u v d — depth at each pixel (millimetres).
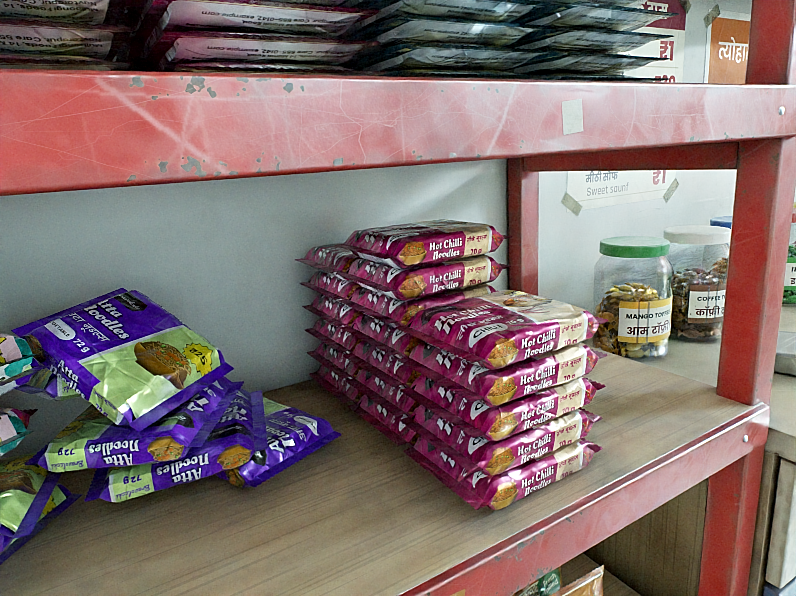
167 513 456
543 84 330
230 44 277
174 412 440
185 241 608
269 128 250
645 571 794
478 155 314
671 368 778
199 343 490
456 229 511
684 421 552
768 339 564
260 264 658
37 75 202
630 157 648
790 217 540
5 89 198
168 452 415
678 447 507
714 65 1049
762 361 566
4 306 532
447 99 296
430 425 475
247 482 466
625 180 976
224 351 654
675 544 741
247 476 470
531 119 330
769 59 502
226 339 653
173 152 231
